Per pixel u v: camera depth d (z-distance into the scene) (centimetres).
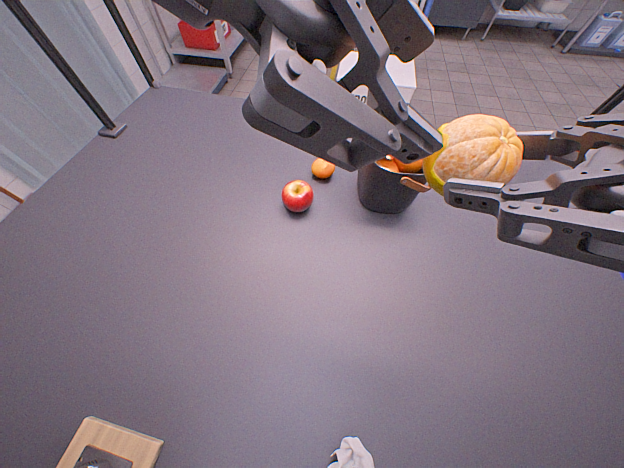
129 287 47.9
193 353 41.8
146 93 84.4
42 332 43.4
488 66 242.3
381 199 52.7
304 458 34.9
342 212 58.1
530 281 49.4
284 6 7.1
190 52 211.4
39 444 35.4
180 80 201.7
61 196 59.8
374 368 40.9
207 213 57.6
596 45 259.0
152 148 69.4
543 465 34.7
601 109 60.0
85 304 46.0
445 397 38.9
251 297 47.1
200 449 35.3
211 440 35.8
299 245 53.2
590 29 253.1
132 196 60.1
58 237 53.7
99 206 58.3
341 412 37.7
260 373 40.4
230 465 34.4
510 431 36.7
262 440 35.9
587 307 46.7
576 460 35.0
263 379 39.9
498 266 51.1
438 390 39.4
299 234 54.7
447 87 220.6
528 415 37.8
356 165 10.5
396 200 52.3
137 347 42.2
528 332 44.2
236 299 46.8
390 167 50.8
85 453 33.5
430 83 224.0
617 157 14.0
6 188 127.3
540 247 13.4
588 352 42.5
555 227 12.3
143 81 199.7
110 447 34.2
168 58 222.2
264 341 43.0
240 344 42.7
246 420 37.1
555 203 14.1
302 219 56.9
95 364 40.8
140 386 39.2
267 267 50.4
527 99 211.5
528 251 53.0
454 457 35.1
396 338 43.4
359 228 55.7
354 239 54.2
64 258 51.0
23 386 39.1
